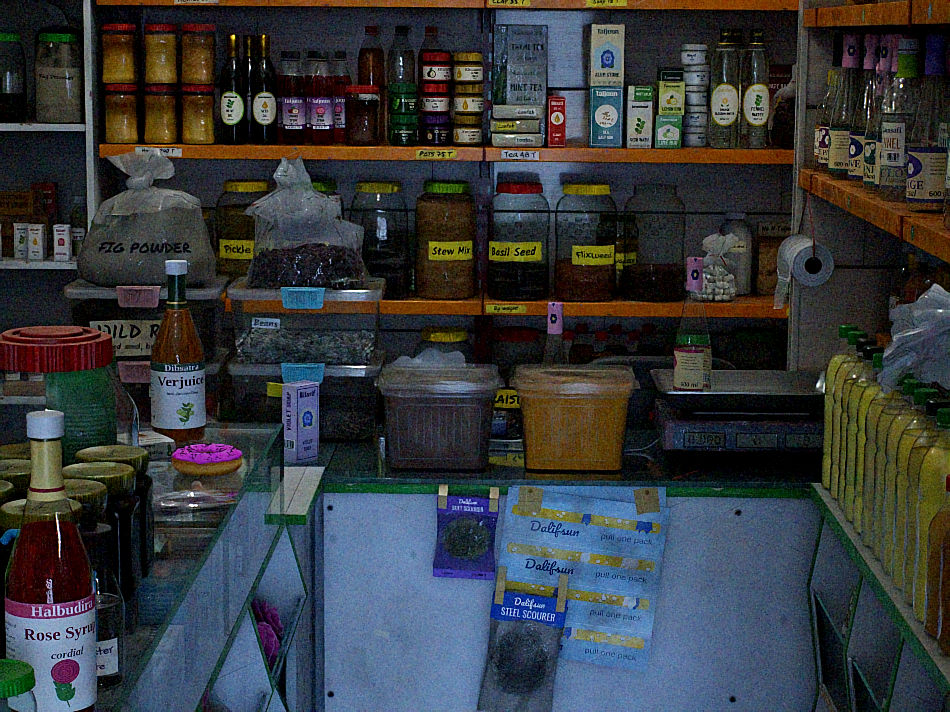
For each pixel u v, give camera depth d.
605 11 5.340
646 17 5.341
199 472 2.991
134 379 4.052
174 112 5.145
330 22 5.356
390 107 5.128
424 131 5.150
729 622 3.795
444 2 5.047
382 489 3.758
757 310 5.155
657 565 3.766
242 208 5.213
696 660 3.808
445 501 3.739
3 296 5.476
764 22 5.338
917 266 4.020
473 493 3.757
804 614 3.791
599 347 5.480
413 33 5.357
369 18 5.353
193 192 5.432
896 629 3.342
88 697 1.895
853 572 3.748
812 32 4.099
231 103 5.115
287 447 3.879
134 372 4.049
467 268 5.202
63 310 5.479
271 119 5.138
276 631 3.311
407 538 3.780
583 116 5.384
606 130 5.130
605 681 3.817
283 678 3.891
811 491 3.726
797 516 3.762
